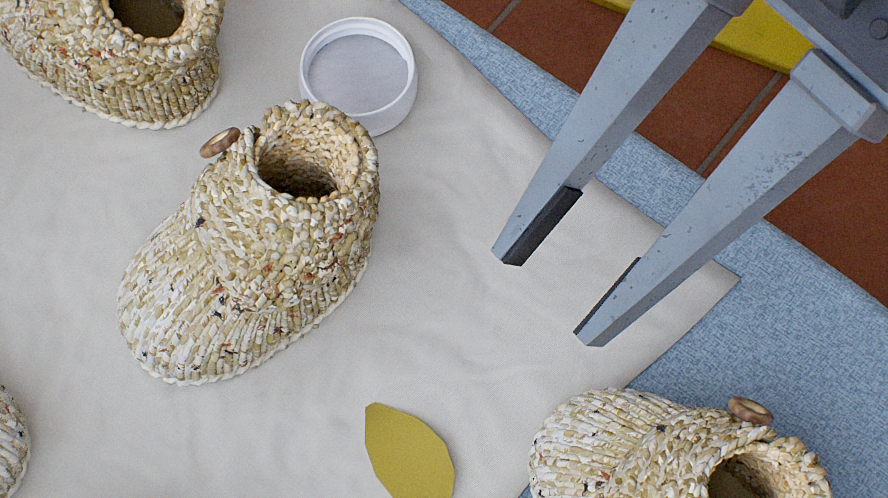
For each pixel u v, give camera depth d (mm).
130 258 816
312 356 800
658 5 740
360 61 840
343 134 773
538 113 838
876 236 1812
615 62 746
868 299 808
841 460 782
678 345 800
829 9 697
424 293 809
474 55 849
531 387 793
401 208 822
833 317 804
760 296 807
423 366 797
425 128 835
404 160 830
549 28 1893
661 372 796
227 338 773
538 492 763
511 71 846
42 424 790
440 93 841
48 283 812
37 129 838
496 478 780
